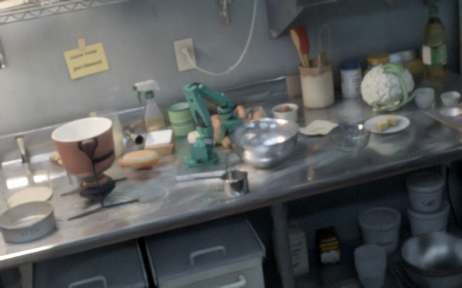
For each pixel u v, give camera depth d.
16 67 2.495
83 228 1.988
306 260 2.786
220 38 2.633
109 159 2.069
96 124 2.154
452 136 2.206
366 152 2.188
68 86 2.561
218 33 2.625
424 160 2.107
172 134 2.481
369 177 2.082
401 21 2.783
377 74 2.411
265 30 2.664
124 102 2.631
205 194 2.077
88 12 2.488
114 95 2.613
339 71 2.746
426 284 2.497
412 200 2.831
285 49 2.709
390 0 2.741
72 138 2.152
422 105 2.453
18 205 2.074
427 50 2.692
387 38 2.794
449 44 2.868
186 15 2.573
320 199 2.978
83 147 1.969
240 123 2.326
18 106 2.544
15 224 2.072
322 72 2.551
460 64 2.865
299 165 2.171
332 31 2.729
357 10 2.723
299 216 2.983
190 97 2.197
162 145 2.390
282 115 2.480
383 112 2.482
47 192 2.239
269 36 2.676
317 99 2.589
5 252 1.923
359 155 2.175
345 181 2.067
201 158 2.204
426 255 2.668
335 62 2.777
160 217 1.982
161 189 2.154
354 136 2.319
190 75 2.656
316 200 2.975
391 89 2.395
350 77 2.633
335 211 3.017
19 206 2.076
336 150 2.236
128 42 2.557
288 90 2.722
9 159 2.557
